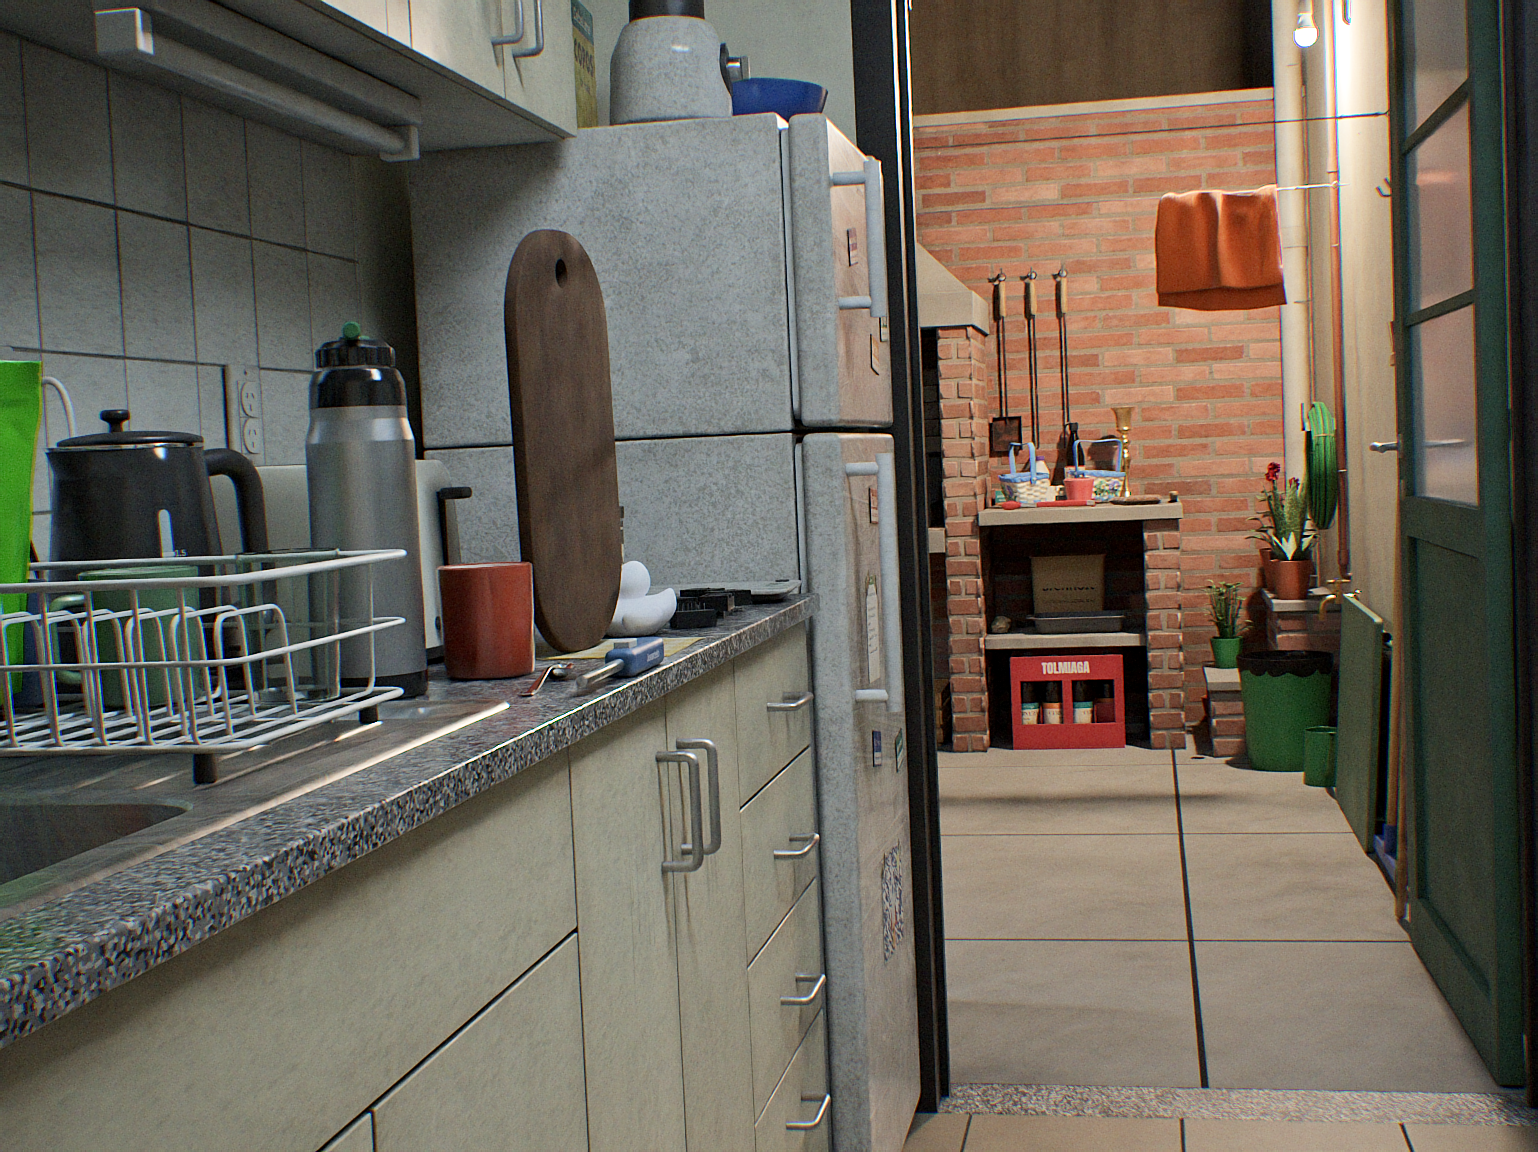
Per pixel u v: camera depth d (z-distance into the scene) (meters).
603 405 1.908
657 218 2.513
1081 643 6.738
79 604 1.340
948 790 6.070
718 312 2.506
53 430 1.839
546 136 2.466
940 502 7.256
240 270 2.234
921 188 7.355
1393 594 4.999
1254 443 7.177
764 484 2.508
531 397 1.746
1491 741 3.087
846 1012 2.532
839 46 3.052
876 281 2.498
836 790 2.516
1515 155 2.942
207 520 1.614
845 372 2.551
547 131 2.430
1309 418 6.079
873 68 3.041
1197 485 7.227
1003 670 7.413
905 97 3.115
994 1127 3.053
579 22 2.909
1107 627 6.788
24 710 1.406
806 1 3.058
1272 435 7.164
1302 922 4.241
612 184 2.522
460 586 1.625
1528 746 2.994
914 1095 3.002
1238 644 6.743
